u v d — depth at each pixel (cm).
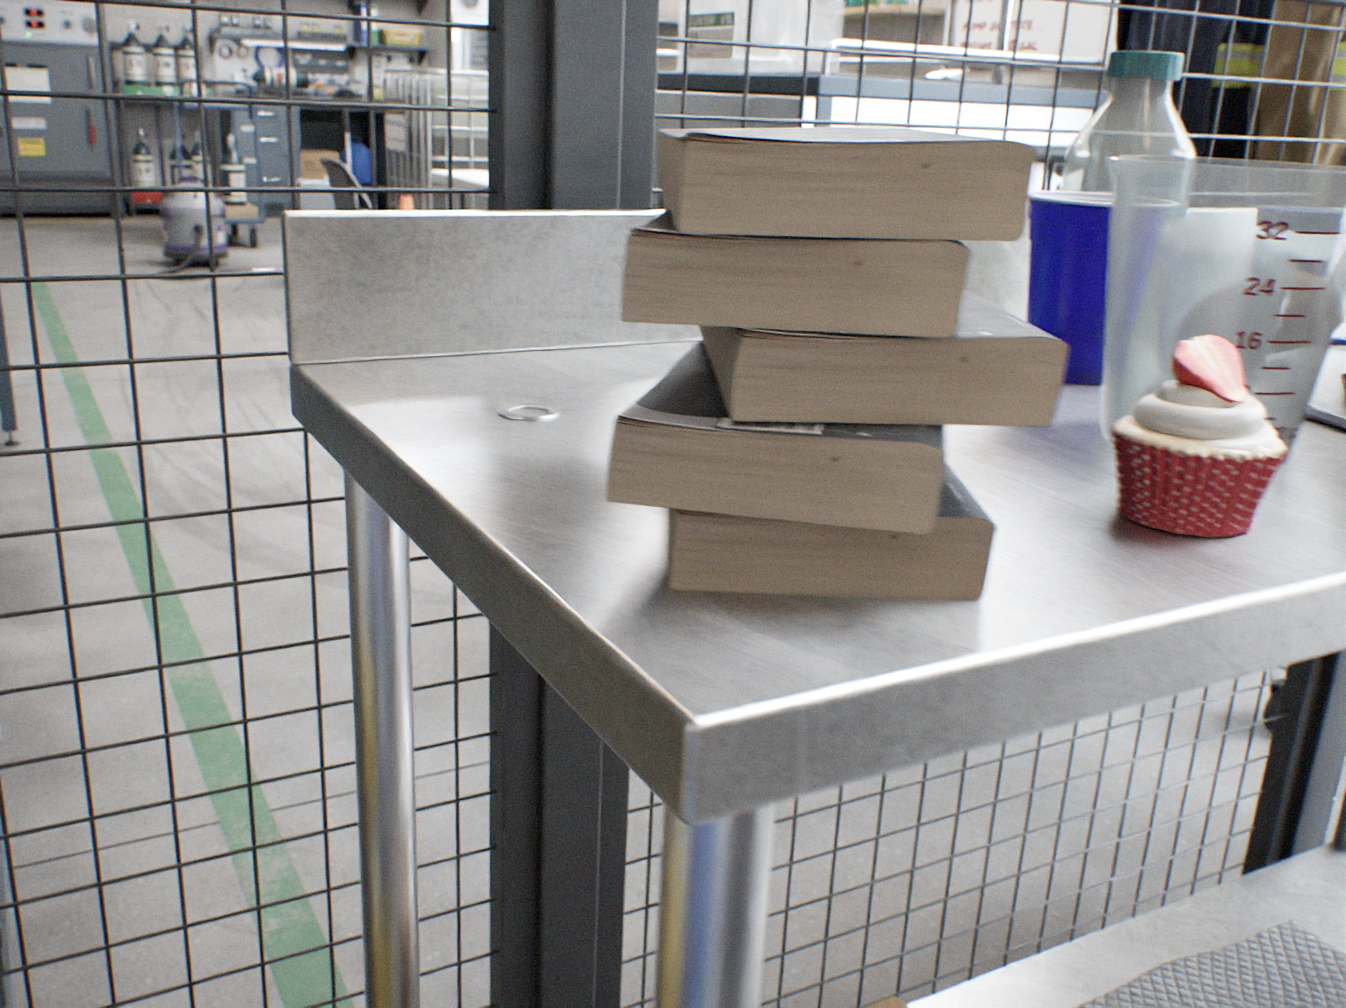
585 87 79.8
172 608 258.3
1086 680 42.3
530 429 63.2
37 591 263.6
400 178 768.3
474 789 197.5
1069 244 76.6
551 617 42.6
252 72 988.7
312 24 987.4
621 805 100.4
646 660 38.2
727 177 38.9
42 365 71.4
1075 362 79.1
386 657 77.9
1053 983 123.1
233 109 756.3
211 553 288.8
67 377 444.3
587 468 57.2
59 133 872.4
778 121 89.8
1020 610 43.3
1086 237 75.9
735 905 41.2
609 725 39.3
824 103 183.1
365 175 1005.4
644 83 82.7
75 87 868.7
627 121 82.9
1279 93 201.2
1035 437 66.3
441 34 1018.1
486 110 79.3
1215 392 50.7
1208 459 50.1
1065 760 214.7
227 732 210.9
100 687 224.2
